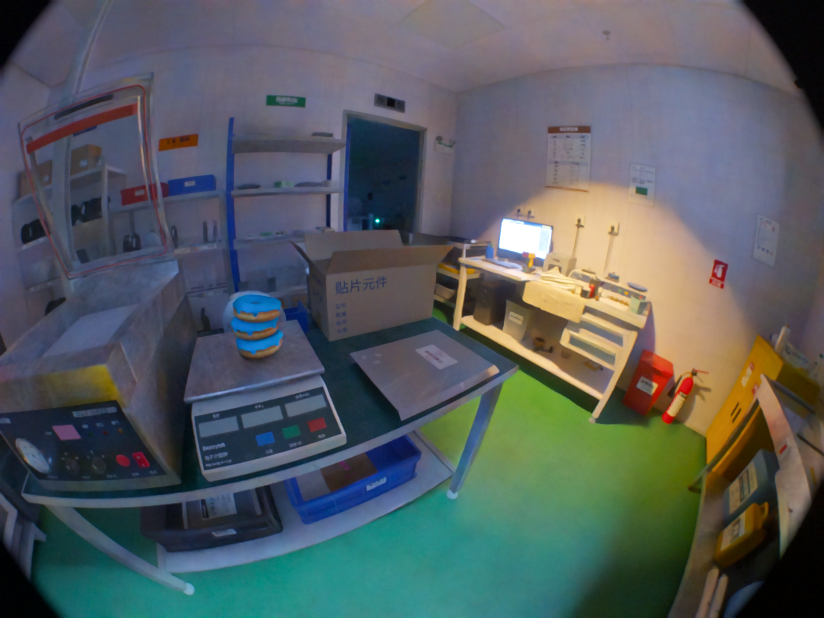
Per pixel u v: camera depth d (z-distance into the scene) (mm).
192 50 943
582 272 1589
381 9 999
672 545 331
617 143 1243
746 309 592
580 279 1538
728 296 729
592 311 1243
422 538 738
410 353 642
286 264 2183
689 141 729
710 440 675
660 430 1036
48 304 728
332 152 1956
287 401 388
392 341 759
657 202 1119
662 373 1083
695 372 923
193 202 1541
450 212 3008
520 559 597
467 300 2838
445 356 633
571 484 889
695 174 783
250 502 637
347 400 512
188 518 487
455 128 2608
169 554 342
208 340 476
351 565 612
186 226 1572
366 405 502
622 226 1416
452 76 1992
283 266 2174
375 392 542
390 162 10176
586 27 705
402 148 7477
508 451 1154
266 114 1588
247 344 423
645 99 884
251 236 1824
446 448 1198
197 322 1860
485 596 475
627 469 864
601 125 1296
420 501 908
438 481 848
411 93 2164
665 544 361
